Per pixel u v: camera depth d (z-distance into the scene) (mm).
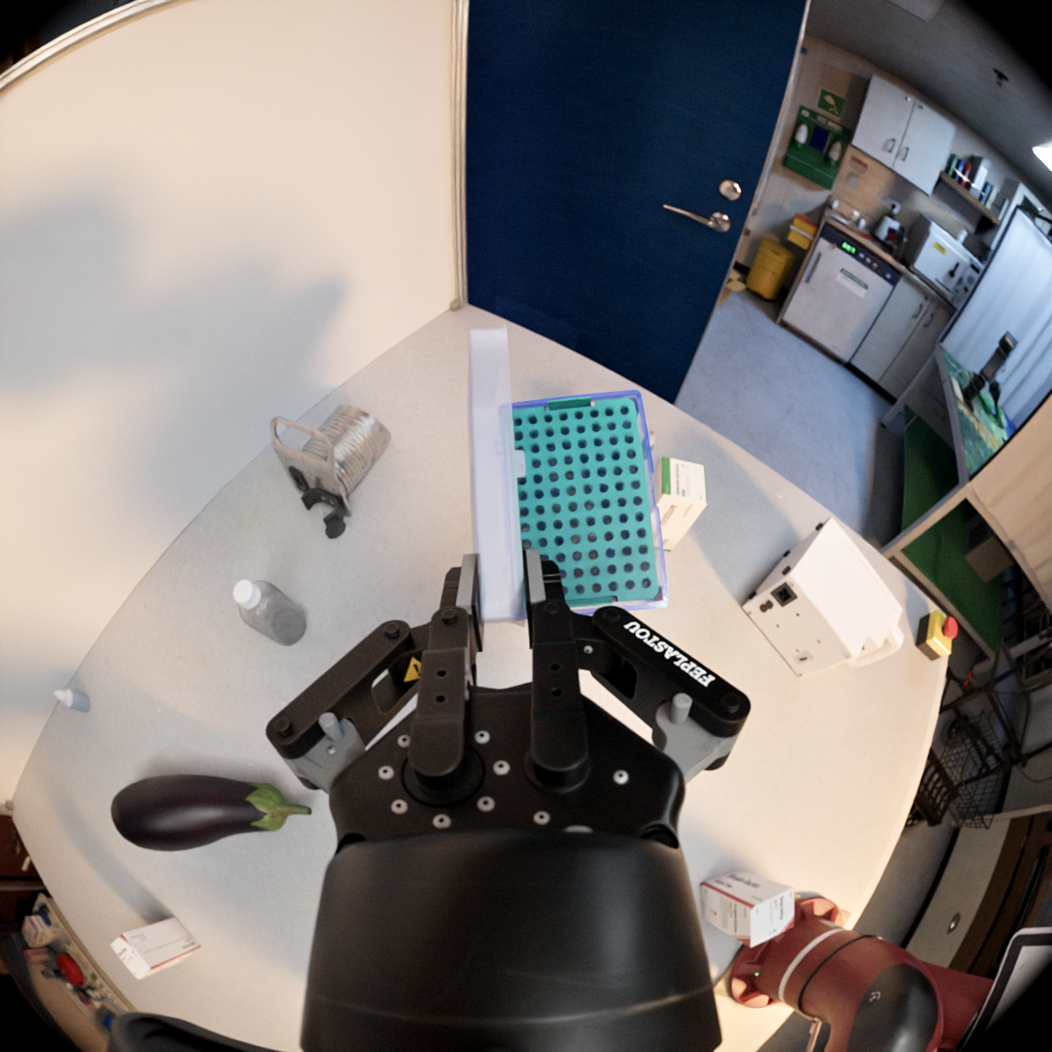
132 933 182
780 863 393
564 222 1044
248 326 516
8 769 267
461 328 859
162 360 418
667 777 82
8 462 247
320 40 246
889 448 1898
